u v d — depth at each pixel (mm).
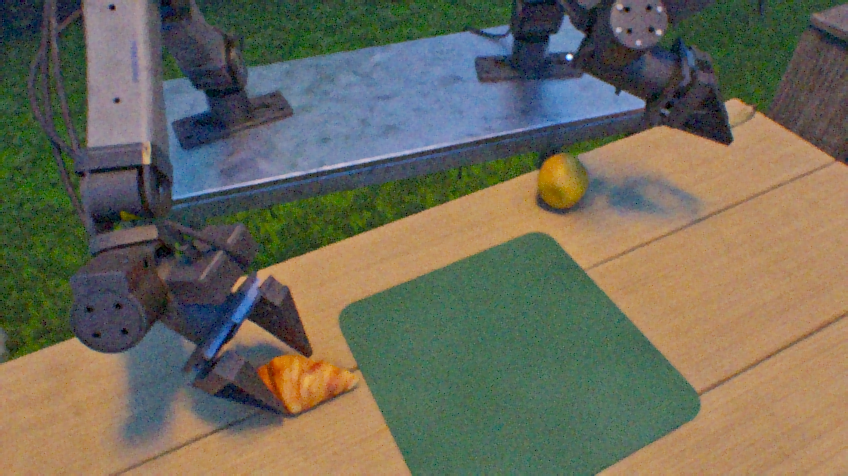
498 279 757
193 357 548
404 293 746
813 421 614
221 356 559
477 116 983
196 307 560
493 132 950
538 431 611
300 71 1104
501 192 881
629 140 962
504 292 742
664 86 683
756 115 1001
